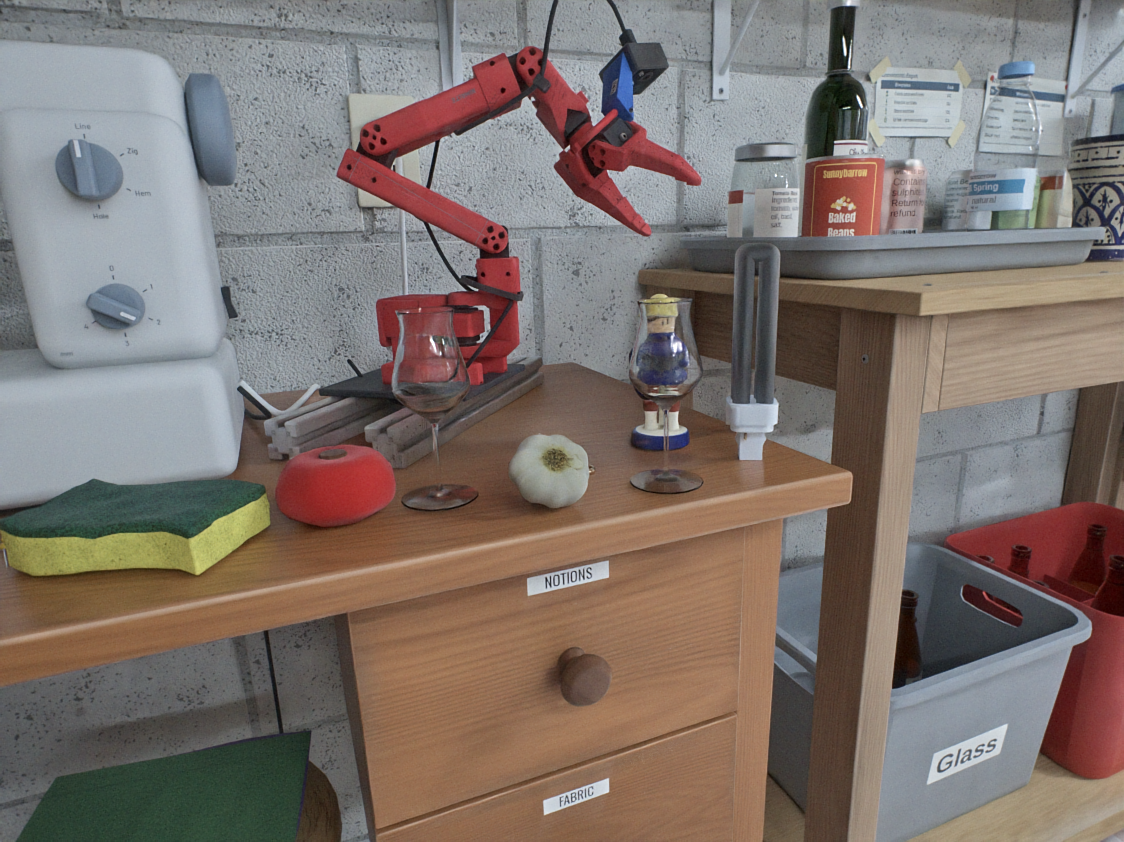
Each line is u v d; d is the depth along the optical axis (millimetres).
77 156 396
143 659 812
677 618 492
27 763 790
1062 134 1185
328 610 356
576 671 434
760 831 597
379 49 757
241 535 383
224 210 736
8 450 417
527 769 473
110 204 430
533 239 877
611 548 414
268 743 647
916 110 1047
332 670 905
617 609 470
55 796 591
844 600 667
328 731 924
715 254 810
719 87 914
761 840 601
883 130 1035
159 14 675
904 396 590
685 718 518
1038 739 963
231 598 336
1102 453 1341
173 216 446
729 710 534
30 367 460
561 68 836
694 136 923
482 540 386
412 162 790
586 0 828
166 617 326
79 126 417
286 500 394
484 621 432
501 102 557
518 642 446
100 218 430
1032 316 628
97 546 352
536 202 863
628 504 431
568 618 456
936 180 1102
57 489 432
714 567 494
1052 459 1387
